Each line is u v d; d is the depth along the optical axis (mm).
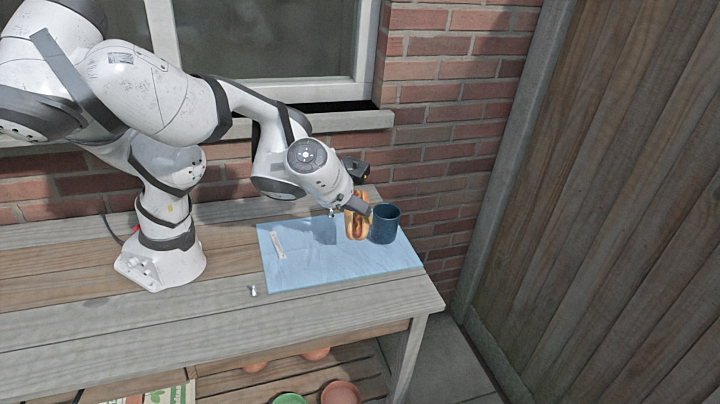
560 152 1316
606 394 1243
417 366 1823
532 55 1336
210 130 631
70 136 672
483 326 1853
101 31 572
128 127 585
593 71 1164
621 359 1187
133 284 996
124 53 520
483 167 1598
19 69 493
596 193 1203
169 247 946
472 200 1686
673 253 1004
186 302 967
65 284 977
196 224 1195
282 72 2656
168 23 1057
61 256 1048
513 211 1571
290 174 735
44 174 1095
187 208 952
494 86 1395
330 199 821
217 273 1049
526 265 1545
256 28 2455
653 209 1040
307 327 939
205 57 2458
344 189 825
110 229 1140
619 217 1139
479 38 1273
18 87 492
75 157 1096
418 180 1531
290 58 2621
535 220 1465
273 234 1178
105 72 509
